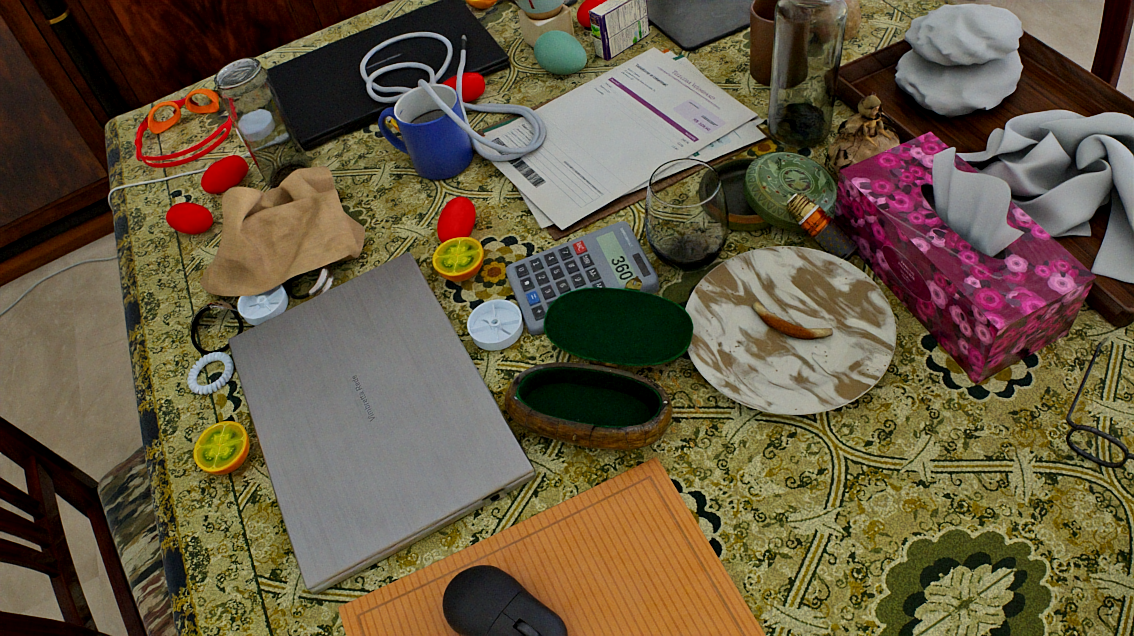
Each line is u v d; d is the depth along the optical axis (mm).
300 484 759
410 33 1226
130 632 1050
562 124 1058
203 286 974
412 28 1249
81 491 1165
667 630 643
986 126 952
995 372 744
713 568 670
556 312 839
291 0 2120
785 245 886
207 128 1200
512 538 713
